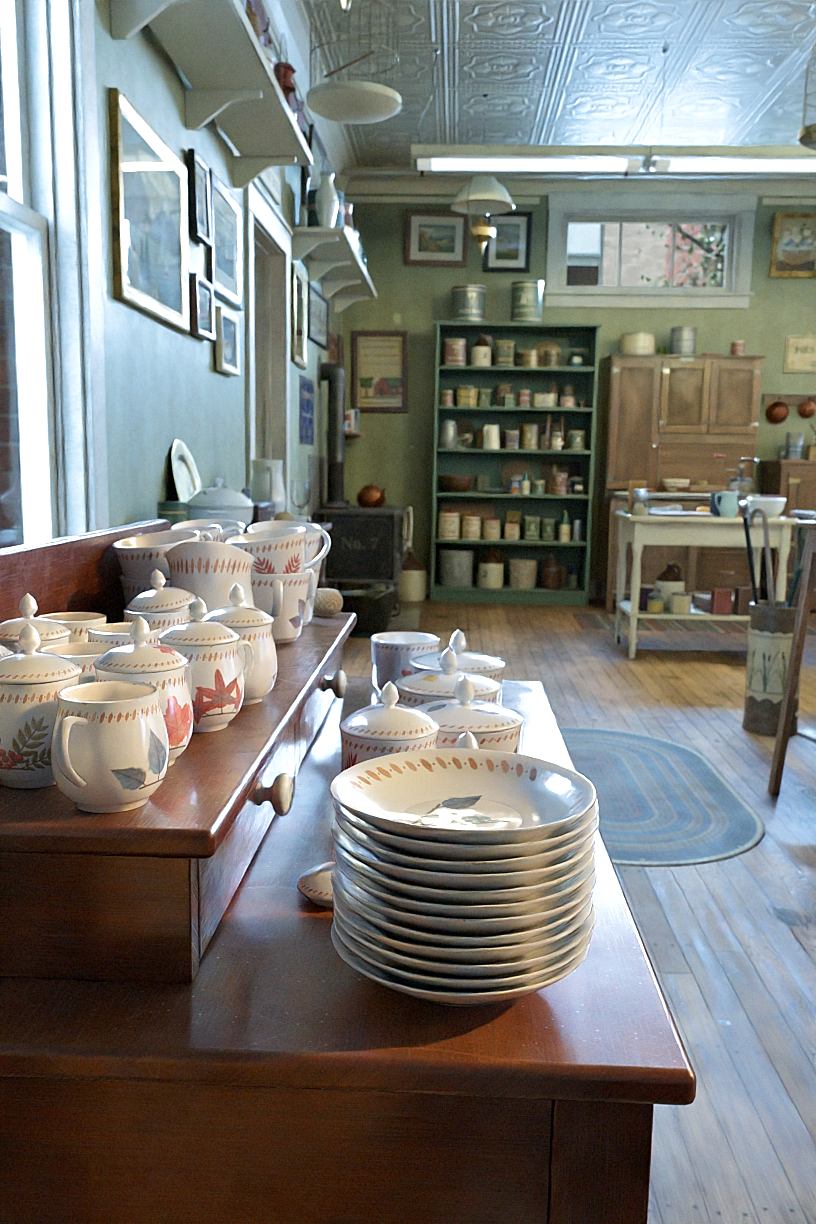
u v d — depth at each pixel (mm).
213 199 3557
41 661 583
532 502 7794
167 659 616
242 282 4173
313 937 608
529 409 7352
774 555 7328
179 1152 514
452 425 7471
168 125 3078
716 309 7562
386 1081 486
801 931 2309
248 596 929
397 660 1230
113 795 538
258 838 736
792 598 3982
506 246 7531
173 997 538
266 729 722
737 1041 1864
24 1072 493
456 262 7568
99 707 532
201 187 3402
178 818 542
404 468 7837
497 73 5581
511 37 5108
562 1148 501
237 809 581
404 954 540
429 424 7779
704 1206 1450
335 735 1053
